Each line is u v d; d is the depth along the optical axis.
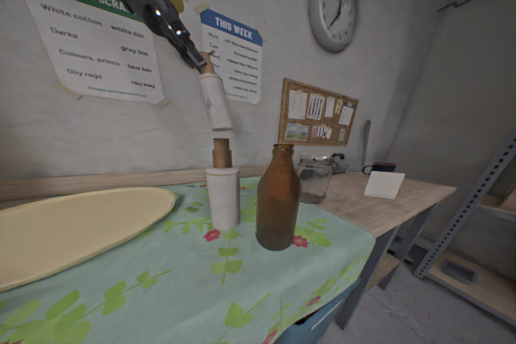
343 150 0.883
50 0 0.272
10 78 0.282
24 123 0.308
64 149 0.348
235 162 0.573
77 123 0.343
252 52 0.461
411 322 0.605
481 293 0.663
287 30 0.488
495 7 0.713
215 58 0.421
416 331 0.575
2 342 0.096
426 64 0.938
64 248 0.173
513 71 0.693
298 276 0.151
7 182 0.315
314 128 0.692
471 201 0.619
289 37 0.499
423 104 0.972
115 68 0.339
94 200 0.316
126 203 0.304
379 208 0.323
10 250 0.168
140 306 0.119
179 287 0.136
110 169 0.402
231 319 0.115
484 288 0.687
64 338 0.099
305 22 0.506
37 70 0.293
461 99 0.834
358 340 0.545
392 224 0.266
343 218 0.274
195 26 0.379
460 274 0.758
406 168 1.091
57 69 0.302
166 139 0.438
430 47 0.915
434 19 0.842
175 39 0.250
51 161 0.345
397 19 0.705
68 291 0.130
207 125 0.477
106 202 0.306
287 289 0.141
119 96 0.358
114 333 0.101
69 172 0.366
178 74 0.397
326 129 0.732
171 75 0.391
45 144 0.332
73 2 0.284
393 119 1.033
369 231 0.231
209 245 0.193
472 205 0.618
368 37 0.661
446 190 0.473
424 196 0.410
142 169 0.436
